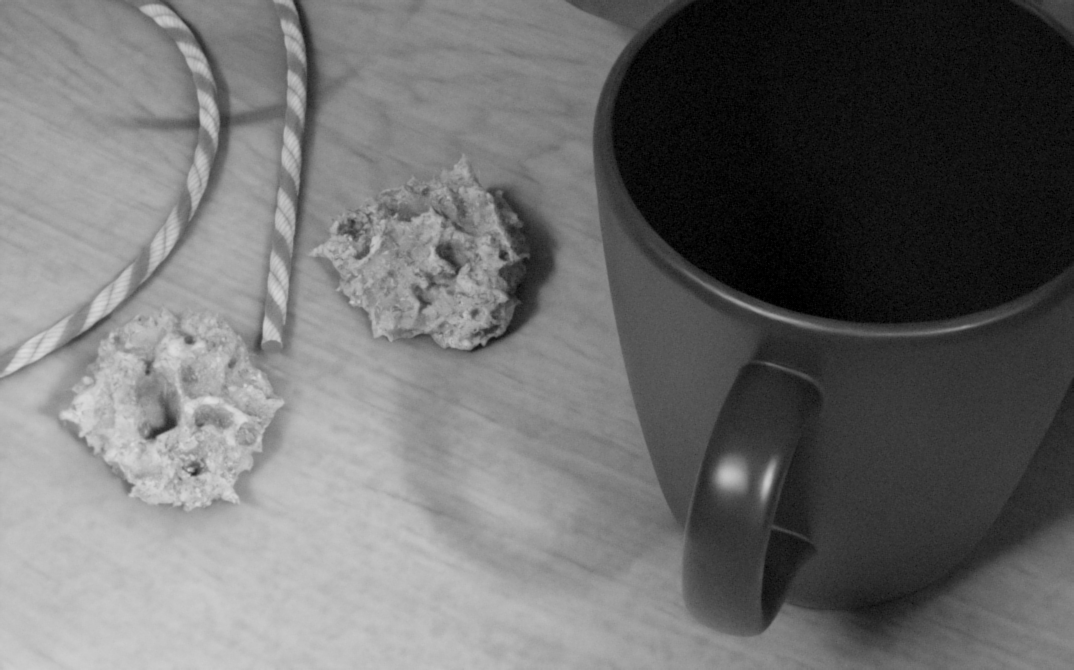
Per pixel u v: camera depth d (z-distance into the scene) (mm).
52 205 463
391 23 498
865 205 392
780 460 298
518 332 433
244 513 405
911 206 388
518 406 420
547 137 470
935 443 321
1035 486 401
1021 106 357
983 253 382
